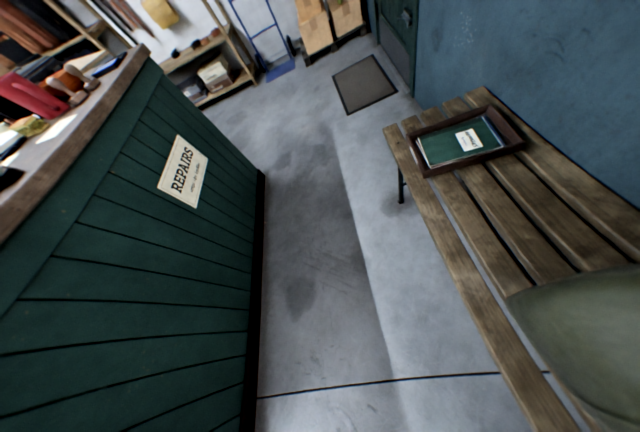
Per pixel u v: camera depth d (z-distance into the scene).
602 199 0.512
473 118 0.726
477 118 0.706
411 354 0.842
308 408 0.881
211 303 0.886
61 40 2.197
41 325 0.503
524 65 0.635
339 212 1.286
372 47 2.058
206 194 1.046
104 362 0.566
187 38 2.516
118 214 0.678
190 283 0.825
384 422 0.784
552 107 0.592
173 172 0.908
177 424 0.673
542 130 0.635
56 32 2.156
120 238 0.663
